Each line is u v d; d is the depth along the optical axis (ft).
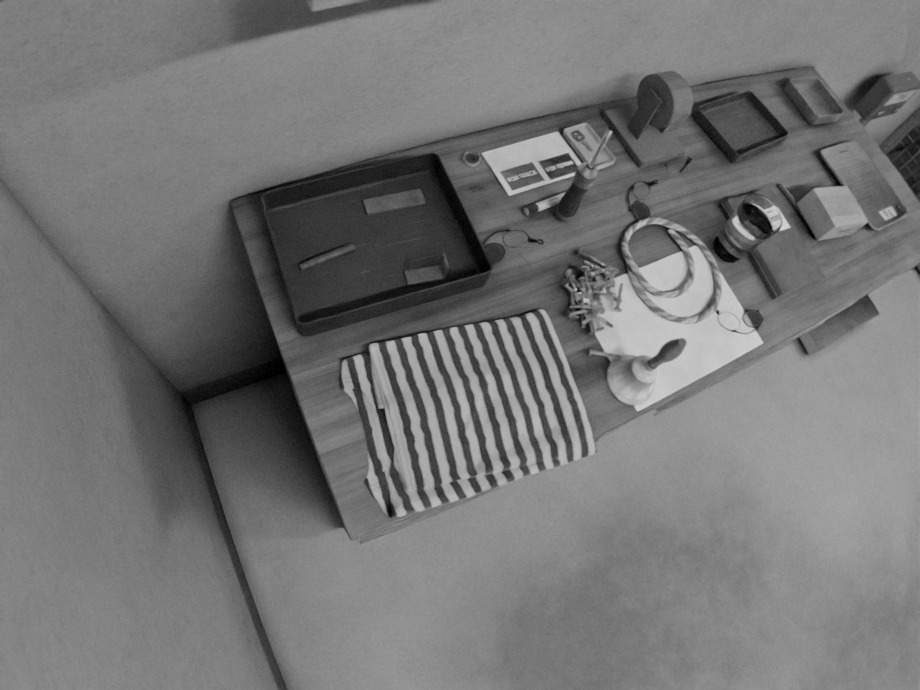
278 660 4.776
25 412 1.915
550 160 3.288
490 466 2.543
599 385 2.770
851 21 3.507
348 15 2.292
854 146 3.509
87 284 3.274
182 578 3.110
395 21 2.411
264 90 2.515
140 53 2.067
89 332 3.052
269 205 3.050
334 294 2.899
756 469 5.563
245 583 4.917
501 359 2.775
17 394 1.896
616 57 3.153
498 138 3.355
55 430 2.138
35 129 2.158
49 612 1.538
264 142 2.830
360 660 4.804
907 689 4.526
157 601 2.543
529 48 2.859
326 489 5.411
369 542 5.230
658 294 2.943
